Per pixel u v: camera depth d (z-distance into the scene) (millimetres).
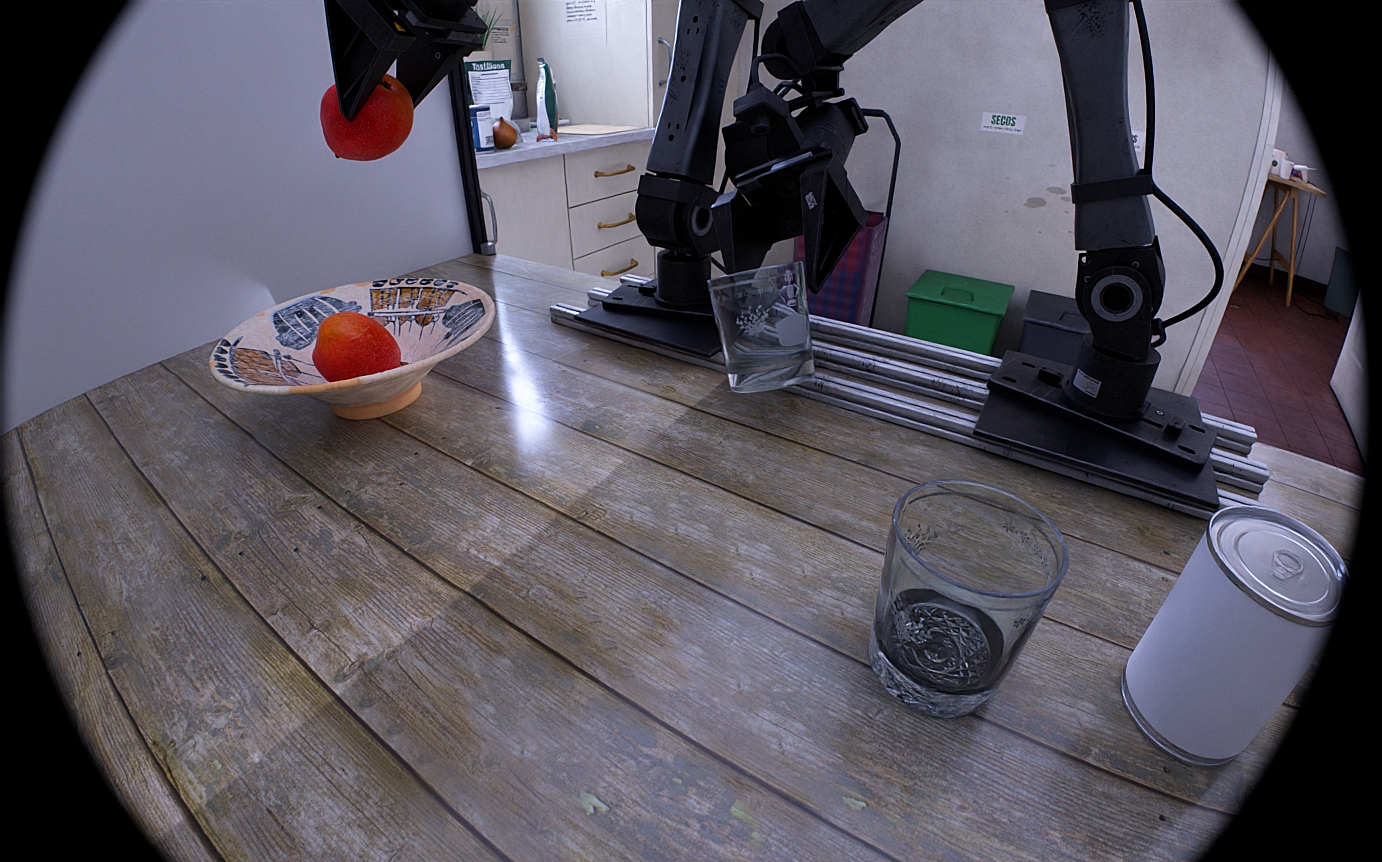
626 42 1855
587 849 242
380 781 264
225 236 689
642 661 328
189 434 523
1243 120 1486
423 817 251
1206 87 1511
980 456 497
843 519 430
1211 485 414
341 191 799
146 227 609
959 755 276
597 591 371
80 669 295
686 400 579
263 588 366
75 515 416
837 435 525
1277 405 2162
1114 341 444
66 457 485
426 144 887
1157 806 242
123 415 552
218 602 353
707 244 653
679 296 682
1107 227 427
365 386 471
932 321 1957
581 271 1841
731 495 453
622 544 407
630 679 318
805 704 304
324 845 235
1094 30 379
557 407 567
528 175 1556
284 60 680
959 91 1911
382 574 381
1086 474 461
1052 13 393
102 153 543
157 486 454
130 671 301
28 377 533
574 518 430
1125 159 402
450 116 905
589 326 717
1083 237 441
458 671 320
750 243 559
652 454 500
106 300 593
